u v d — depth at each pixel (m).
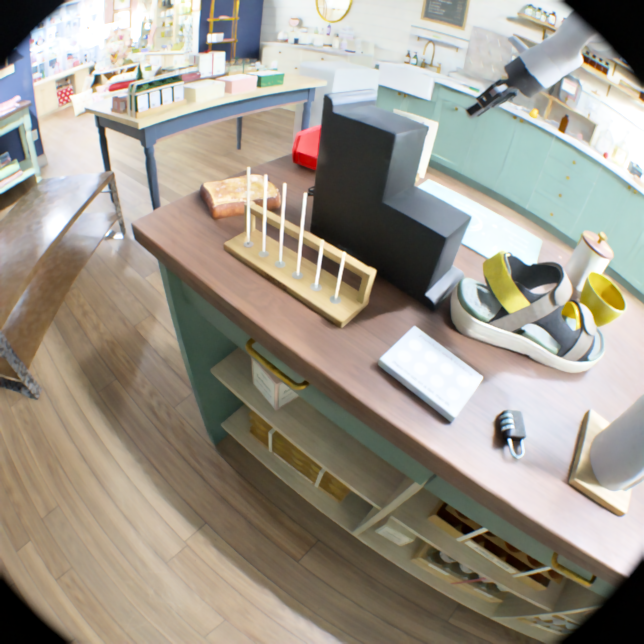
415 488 0.577
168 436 1.244
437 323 0.476
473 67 2.620
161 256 0.543
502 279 0.401
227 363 0.974
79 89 4.589
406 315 0.480
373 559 1.018
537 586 0.566
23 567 0.735
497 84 0.482
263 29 3.763
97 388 1.324
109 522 0.976
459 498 0.468
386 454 0.531
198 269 0.500
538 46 0.375
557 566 0.335
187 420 1.300
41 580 0.731
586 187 2.151
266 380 0.843
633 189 1.827
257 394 0.922
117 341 1.495
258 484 1.171
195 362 0.882
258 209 0.505
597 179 2.039
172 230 0.558
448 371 0.408
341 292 0.478
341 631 0.832
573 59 0.342
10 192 2.424
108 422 1.235
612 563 0.240
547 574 0.533
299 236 0.475
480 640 0.774
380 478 0.800
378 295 0.500
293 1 3.230
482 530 0.603
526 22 1.955
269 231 0.574
